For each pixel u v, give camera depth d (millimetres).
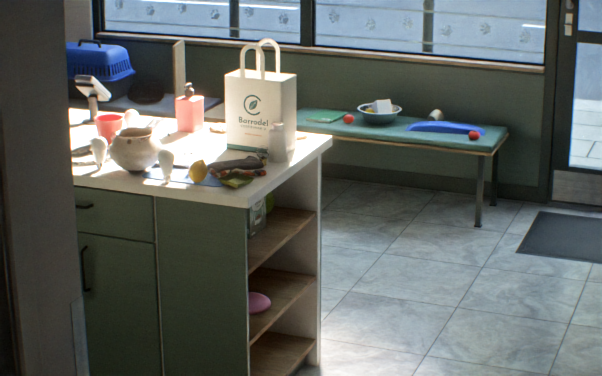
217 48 6774
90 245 3849
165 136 4238
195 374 3871
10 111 1746
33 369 1886
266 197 4187
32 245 1868
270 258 4387
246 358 3774
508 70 6162
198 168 3664
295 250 4336
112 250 3821
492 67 6136
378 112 6116
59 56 1879
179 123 4292
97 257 3853
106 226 3801
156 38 6830
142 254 3780
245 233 3636
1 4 1687
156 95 6577
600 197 6188
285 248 4350
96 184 3769
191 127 4271
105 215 3789
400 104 6461
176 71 6359
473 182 6426
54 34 1856
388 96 6473
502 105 6245
